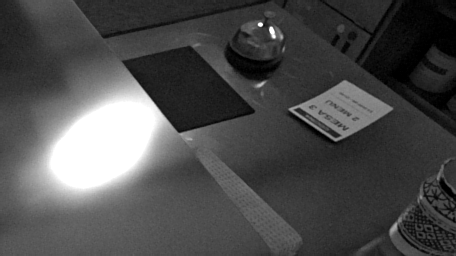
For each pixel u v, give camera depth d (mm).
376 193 556
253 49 692
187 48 750
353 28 1741
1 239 333
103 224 338
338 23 1794
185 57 735
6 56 474
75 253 324
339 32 1793
